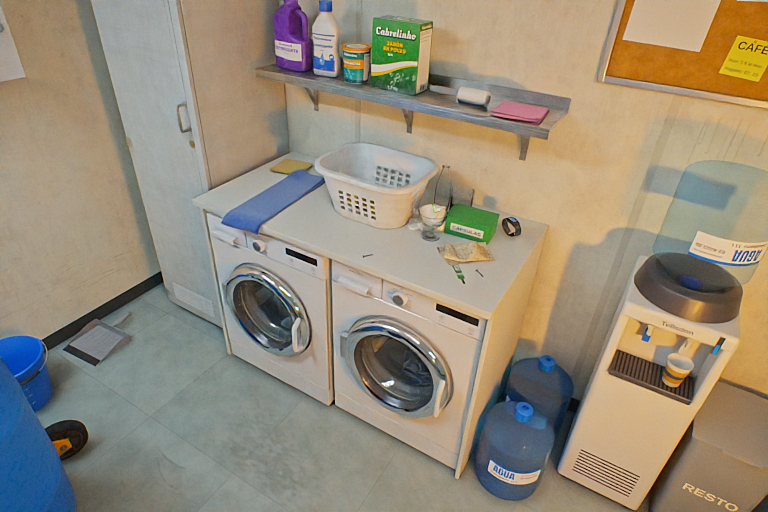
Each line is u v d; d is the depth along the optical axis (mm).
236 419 2151
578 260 1896
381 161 1983
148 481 1899
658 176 1610
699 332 1405
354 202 1796
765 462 1492
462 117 1616
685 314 1421
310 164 2249
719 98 1411
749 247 1285
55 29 2028
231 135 2064
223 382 2321
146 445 2028
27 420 1414
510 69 1698
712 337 1392
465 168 1967
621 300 1737
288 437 2085
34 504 1425
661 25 1409
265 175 2170
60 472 1578
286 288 1927
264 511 1818
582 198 1776
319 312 1920
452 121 1902
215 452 2013
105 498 1837
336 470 1966
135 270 2752
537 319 2123
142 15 1774
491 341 1586
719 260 1319
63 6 2027
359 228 1817
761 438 1564
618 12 1442
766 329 1655
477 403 1753
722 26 1340
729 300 1399
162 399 2226
